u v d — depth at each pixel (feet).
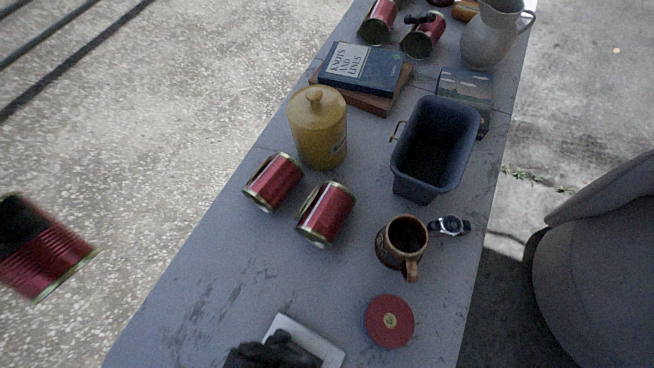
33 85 6.279
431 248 1.896
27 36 7.116
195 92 5.991
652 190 3.179
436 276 1.812
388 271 1.838
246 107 5.741
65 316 4.038
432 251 1.886
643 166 2.707
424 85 2.581
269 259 1.903
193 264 1.907
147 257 4.388
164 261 4.349
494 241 4.293
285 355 1.303
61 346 3.862
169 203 4.805
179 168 5.123
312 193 2.058
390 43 2.864
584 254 3.050
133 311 4.034
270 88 5.958
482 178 2.123
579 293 2.955
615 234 3.026
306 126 1.734
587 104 5.439
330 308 1.749
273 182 1.869
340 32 2.974
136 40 6.877
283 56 6.409
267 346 1.270
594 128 5.176
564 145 5.033
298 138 1.867
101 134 5.558
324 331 1.692
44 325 3.993
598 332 2.795
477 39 2.359
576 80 5.733
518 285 3.995
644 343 2.584
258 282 1.837
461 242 1.907
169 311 1.776
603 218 3.180
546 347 3.640
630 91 5.547
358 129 2.378
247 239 1.973
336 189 1.819
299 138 1.856
